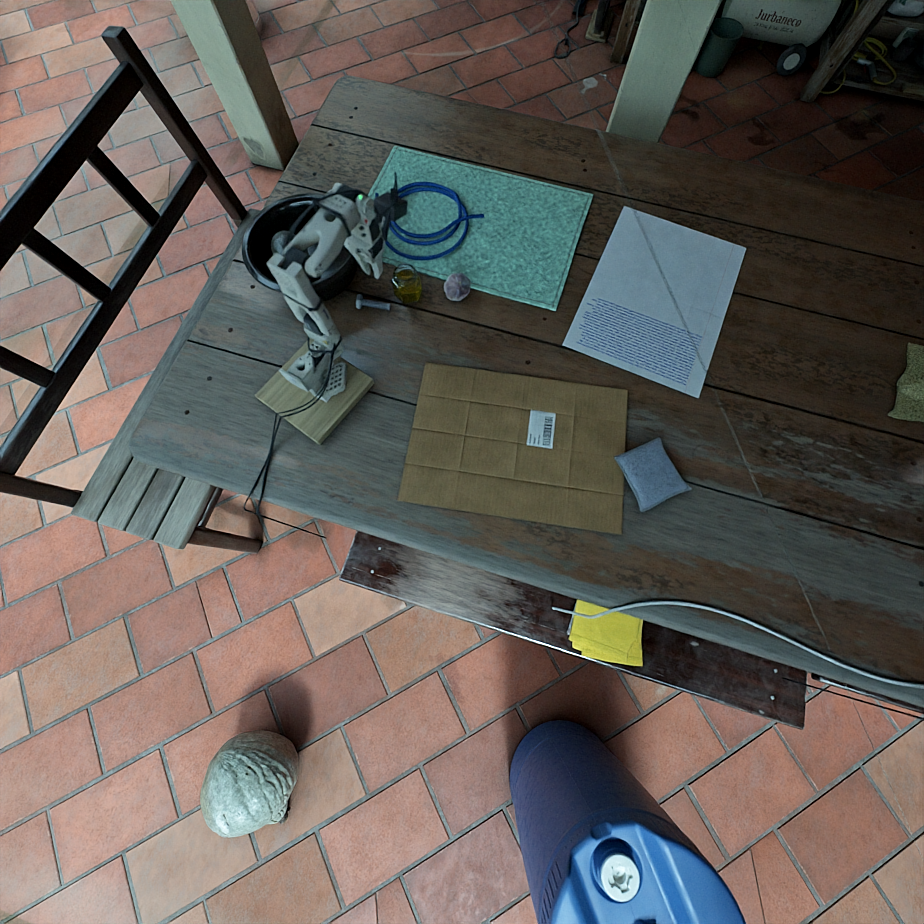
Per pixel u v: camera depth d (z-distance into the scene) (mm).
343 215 608
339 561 1492
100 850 1242
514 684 1380
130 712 1348
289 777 1165
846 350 853
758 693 972
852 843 1259
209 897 1212
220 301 879
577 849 744
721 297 888
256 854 1244
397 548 1065
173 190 1156
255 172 2032
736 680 980
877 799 1292
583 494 758
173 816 1267
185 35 2324
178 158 2057
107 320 1067
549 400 812
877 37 2282
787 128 2143
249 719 1345
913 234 943
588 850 742
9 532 1515
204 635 1418
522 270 901
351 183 977
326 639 1416
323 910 1204
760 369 839
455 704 1364
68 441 1619
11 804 1274
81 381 1695
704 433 798
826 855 1250
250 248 825
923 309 884
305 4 2412
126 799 1279
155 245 1135
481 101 2186
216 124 2125
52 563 1484
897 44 2241
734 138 2119
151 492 1103
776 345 855
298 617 1439
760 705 965
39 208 884
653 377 831
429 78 2234
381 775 1302
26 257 1876
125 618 1435
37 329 1765
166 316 1787
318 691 1370
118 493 1101
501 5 2420
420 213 946
